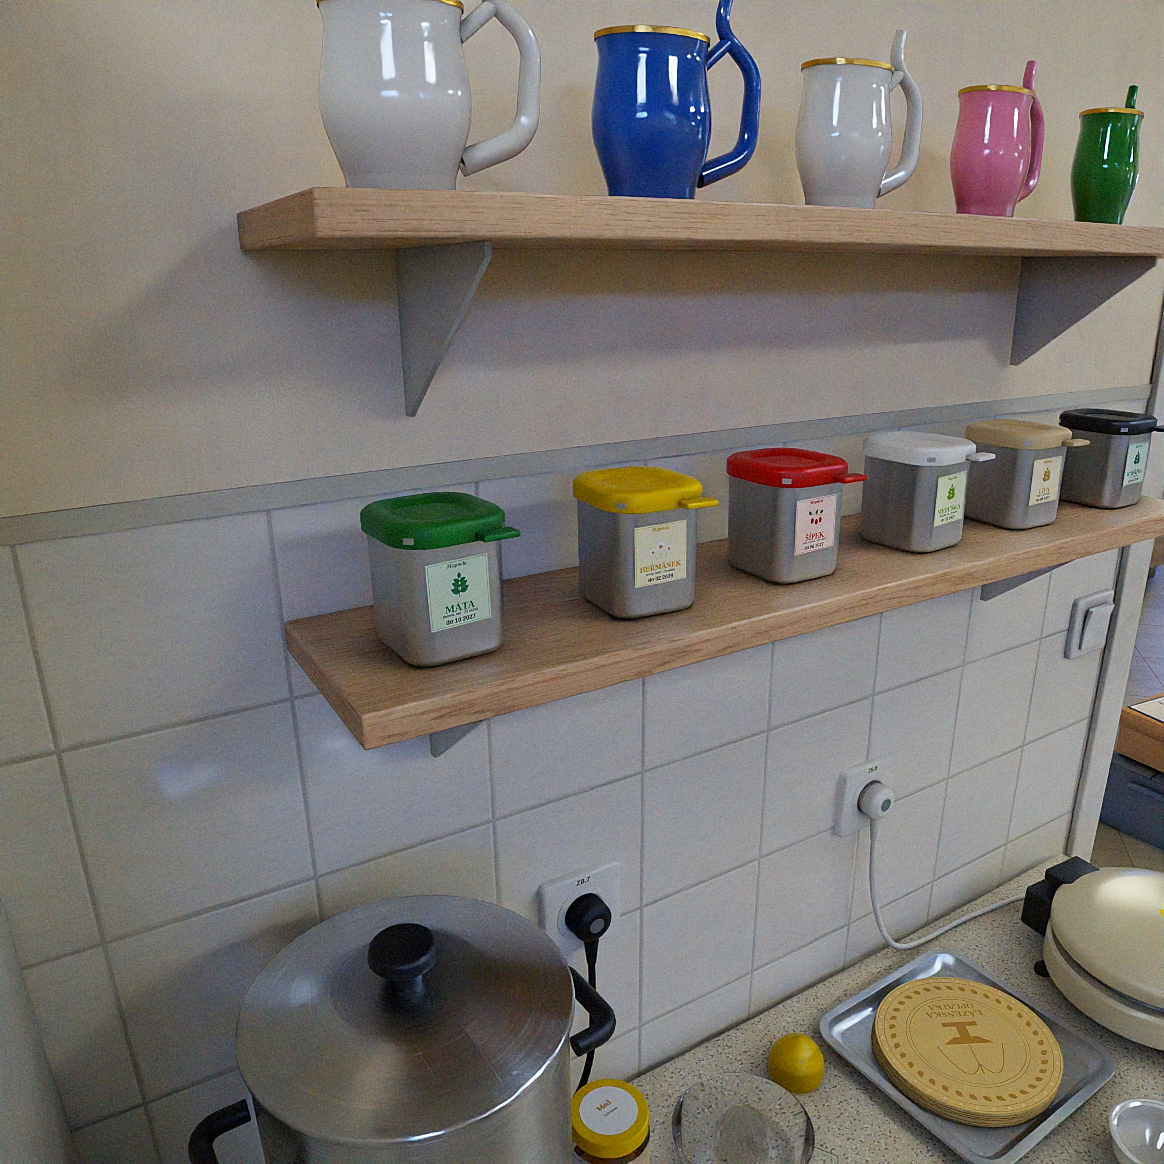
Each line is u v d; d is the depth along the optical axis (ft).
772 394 2.620
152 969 2.121
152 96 1.654
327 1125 1.533
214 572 1.954
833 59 1.960
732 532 2.332
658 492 1.935
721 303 2.443
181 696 1.988
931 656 3.353
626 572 1.978
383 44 1.472
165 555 1.892
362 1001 1.749
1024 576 3.212
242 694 2.058
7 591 1.755
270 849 2.197
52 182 1.611
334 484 2.024
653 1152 2.798
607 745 2.659
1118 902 3.344
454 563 1.740
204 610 1.964
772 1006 3.447
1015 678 3.695
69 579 1.808
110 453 1.786
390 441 2.077
